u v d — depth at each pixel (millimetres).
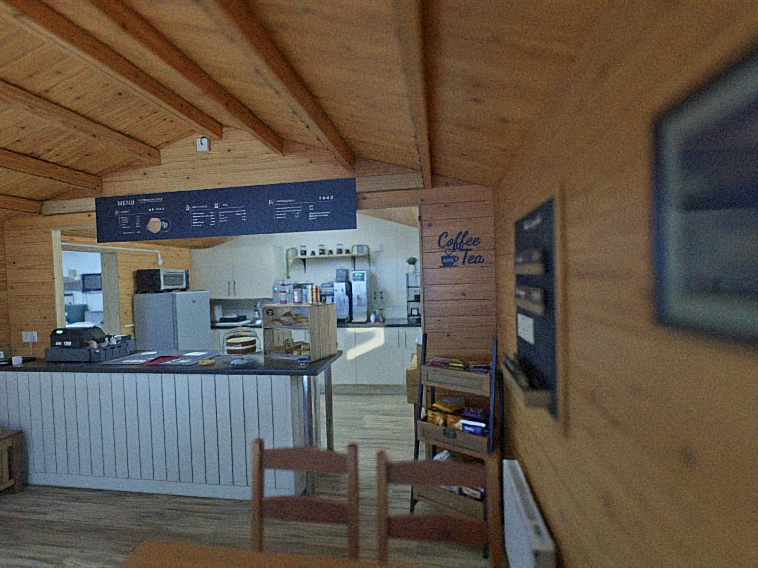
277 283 4939
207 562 943
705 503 515
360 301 4563
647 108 628
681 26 537
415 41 879
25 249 2936
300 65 1386
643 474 673
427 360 2439
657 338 618
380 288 4940
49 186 2709
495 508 1157
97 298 5690
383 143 2050
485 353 2376
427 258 2417
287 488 2353
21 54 1649
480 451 1939
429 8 901
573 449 1032
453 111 1423
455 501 1972
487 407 2385
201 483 2453
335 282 4595
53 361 2785
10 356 2988
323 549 1944
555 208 1070
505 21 876
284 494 2353
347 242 4993
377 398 4317
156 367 2477
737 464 457
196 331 4258
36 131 2133
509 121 1379
